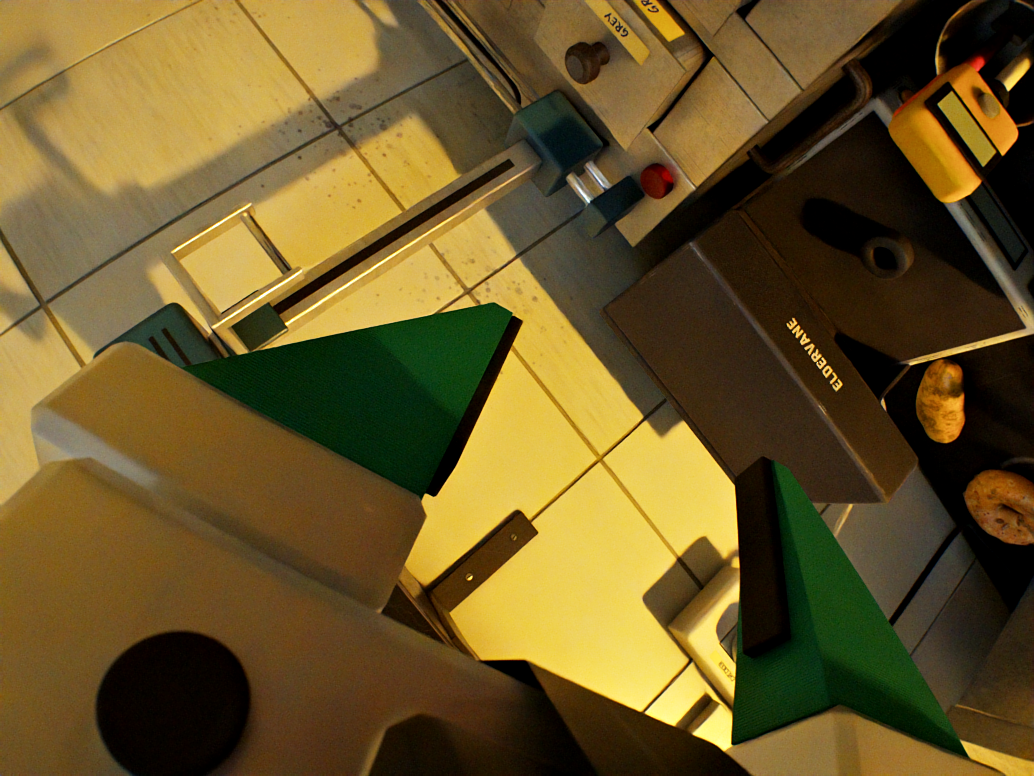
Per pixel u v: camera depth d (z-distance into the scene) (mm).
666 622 521
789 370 346
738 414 416
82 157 468
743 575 80
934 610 599
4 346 426
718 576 533
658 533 537
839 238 467
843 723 54
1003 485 515
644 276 404
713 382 416
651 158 425
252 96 517
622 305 448
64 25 483
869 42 297
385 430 57
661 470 548
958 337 430
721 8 277
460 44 454
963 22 270
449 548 486
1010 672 463
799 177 461
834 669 61
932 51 372
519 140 450
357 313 504
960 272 397
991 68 296
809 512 85
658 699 505
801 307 355
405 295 518
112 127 479
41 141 461
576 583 507
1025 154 362
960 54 284
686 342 412
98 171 470
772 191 491
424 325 73
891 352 493
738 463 458
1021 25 283
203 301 269
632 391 555
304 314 378
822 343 354
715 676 486
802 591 70
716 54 327
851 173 422
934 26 359
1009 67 235
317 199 514
